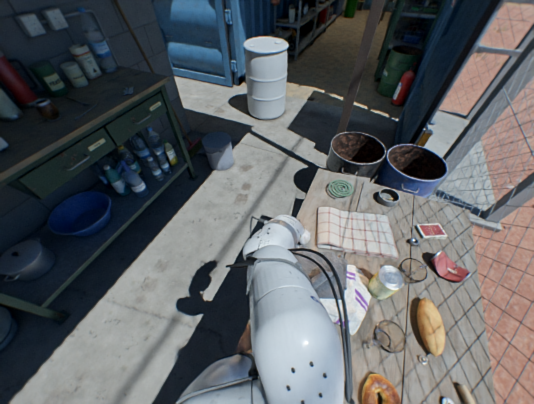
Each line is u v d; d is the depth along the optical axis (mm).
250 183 2119
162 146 1875
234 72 3261
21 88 1155
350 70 3782
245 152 2407
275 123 2761
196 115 2866
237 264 301
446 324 688
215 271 1581
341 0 5600
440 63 1733
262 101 2602
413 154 1684
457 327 683
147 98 1568
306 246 852
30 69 1177
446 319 696
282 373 166
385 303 725
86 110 1206
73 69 1306
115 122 1286
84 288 1502
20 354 1271
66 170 1137
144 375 1215
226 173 2203
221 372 341
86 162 1212
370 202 989
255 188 2080
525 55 1144
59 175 1116
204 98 3147
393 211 958
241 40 3139
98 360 1255
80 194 1591
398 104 3007
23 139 1042
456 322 691
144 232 1777
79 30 1416
